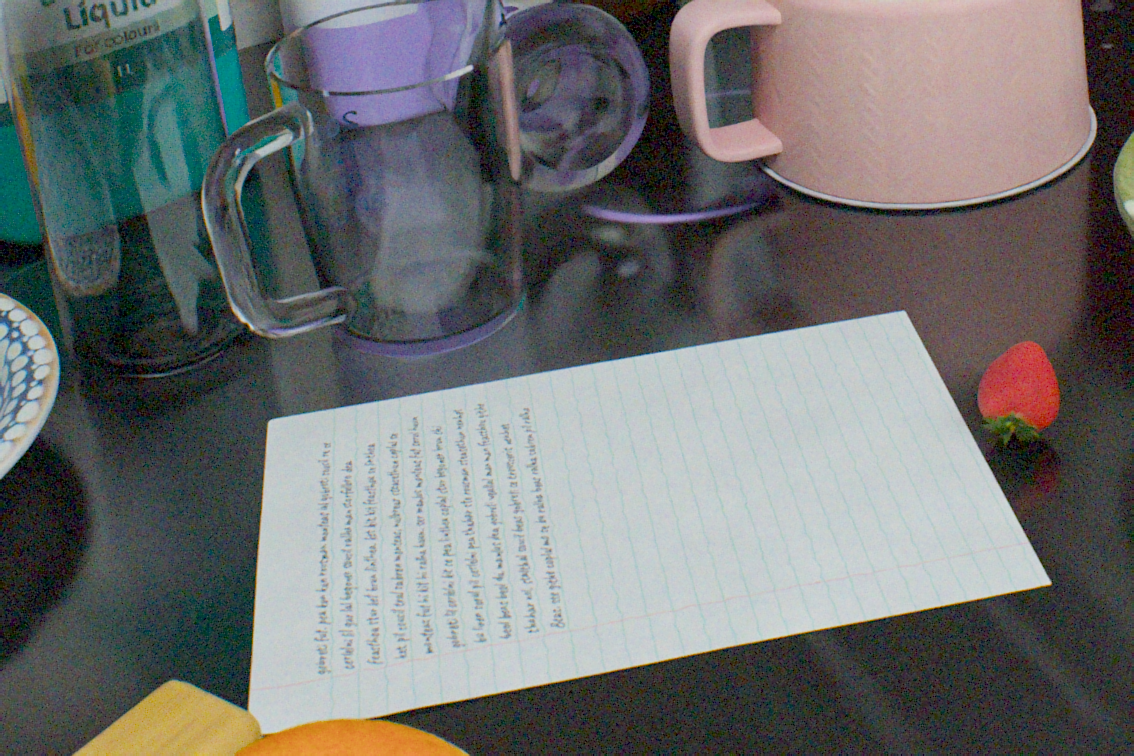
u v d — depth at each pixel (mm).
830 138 729
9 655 528
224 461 606
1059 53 733
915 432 592
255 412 631
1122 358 623
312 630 526
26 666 523
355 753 365
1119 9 892
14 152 729
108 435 624
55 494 596
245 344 671
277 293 703
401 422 617
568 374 636
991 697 485
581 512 567
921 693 489
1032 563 531
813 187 742
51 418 636
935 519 552
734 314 666
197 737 450
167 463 607
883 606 519
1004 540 541
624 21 907
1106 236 697
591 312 674
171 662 520
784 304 670
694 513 562
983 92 715
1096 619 509
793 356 637
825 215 728
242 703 503
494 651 513
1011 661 497
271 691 505
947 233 708
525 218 743
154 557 563
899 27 705
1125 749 466
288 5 814
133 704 506
